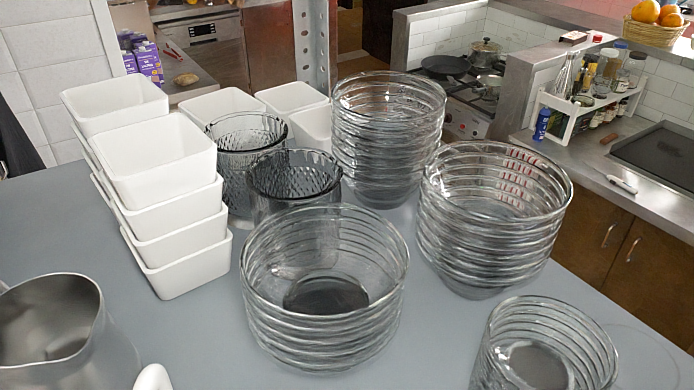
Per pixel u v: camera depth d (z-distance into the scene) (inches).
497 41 106.16
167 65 96.98
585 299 16.29
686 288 63.42
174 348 14.67
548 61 75.08
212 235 15.63
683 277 63.27
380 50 195.18
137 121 16.49
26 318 11.93
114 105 18.41
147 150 15.68
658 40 78.65
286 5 144.93
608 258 71.95
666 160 73.32
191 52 136.34
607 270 72.80
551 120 80.53
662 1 113.81
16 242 18.52
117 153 15.15
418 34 98.27
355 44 213.87
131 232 14.54
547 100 76.75
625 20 81.80
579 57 79.46
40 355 12.89
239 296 16.35
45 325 12.51
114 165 15.23
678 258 62.99
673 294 65.22
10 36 43.20
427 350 14.63
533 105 79.59
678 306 65.18
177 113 15.77
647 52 80.55
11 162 38.84
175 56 98.95
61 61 46.52
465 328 15.30
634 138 77.94
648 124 83.03
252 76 150.75
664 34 77.67
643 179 69.43
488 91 87.61
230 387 13.62
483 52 98.88
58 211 20.08
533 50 78.15
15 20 42.81
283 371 14.04
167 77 92.04
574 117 73.74
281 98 26.44
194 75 89.81
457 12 100.89
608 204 68.97
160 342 14.84
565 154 74.95
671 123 80.56
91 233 18.96
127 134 15.11
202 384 13.69
